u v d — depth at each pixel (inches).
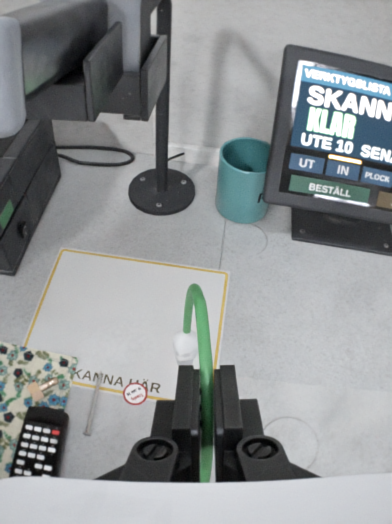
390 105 18.56
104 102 8.83
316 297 22.27
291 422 18.14
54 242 23.46
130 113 10.71
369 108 18.75
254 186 22.74
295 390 19.09
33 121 21.67
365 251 24.32
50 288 21.60
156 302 21.52
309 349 20.41
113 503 2.78
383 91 18.34
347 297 22.38
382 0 18.29
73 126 27.48
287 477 3.79
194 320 21.03
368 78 18.20
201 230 24.59
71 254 23.00
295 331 20.98
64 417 16.95
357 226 25.31
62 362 19.12
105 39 8.04
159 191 25.78
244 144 24.24
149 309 21.25
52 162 24.54
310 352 20.31
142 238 23.98
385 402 18.81
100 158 28.01
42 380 18.49
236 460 4.27
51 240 23.53
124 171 27.31
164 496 2.87
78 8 7.25
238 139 23.87
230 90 24.21
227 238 24.34
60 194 25.77
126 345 19.98
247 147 24.40
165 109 21.44
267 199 21.03
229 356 19.98
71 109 8.28
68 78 7.97
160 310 21.25
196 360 19.75
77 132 27.84
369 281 23.12
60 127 27.63
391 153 19.45
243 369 19.62
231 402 4.96
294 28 20.59
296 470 4.18
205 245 23.94
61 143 28.69
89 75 7.64
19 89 5.58
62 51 6.96
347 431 17.92
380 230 25.26
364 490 2.81
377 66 17.96
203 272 22.80
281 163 20.28
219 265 23.25
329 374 19.64
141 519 2.64
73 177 26.76
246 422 5.08
